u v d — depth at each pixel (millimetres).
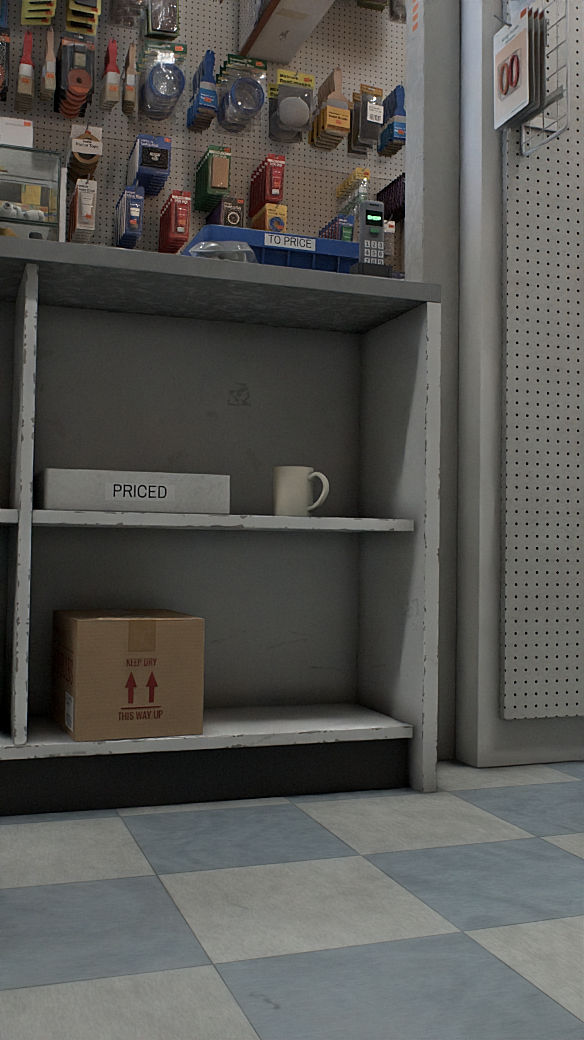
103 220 3868
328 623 2074
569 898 1257
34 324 1610
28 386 1604
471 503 2053
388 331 1988
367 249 1888
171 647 1681
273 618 2034
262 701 2021
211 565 1994
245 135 4076
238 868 1360
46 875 1316
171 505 1697
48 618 1884
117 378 1943
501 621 2023
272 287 1747
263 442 2040
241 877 1323
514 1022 922
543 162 2078
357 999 967
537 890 1286
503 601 2018
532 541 2038
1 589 1857
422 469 1829
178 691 1684
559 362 2074
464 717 2056
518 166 2057
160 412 1970
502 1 2080
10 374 1875
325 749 1786
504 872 1357
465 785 1857
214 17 4048
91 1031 893
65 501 1637
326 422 2088
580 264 2100
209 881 1305
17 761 1607
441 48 2131
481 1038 891
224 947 1089
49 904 1210
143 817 1607
